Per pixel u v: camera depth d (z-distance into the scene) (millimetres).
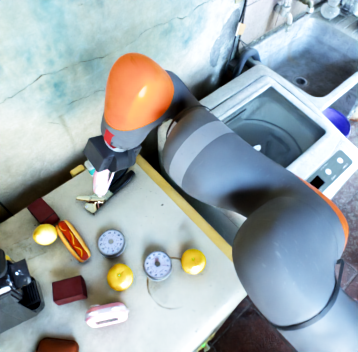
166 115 664
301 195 495
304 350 442
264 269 417
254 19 1425
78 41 915
